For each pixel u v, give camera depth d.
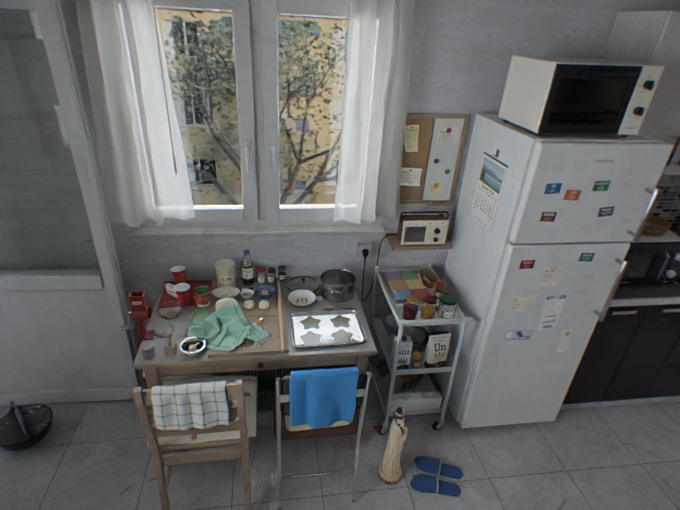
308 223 2.502
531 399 2.491
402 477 2.304
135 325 2.640
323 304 2.362
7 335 2.362
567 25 2.144
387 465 2.227
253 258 2.529
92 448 2.373
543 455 2.468
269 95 2.115
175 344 1.953
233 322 2.069
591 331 2.287
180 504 2.126
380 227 2.529
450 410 2.719
